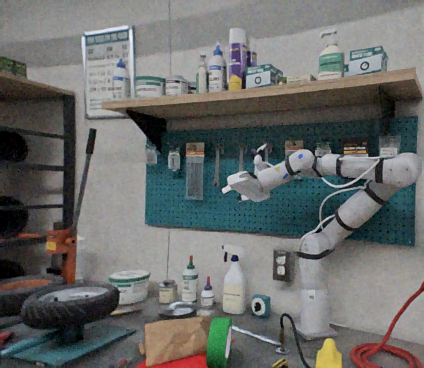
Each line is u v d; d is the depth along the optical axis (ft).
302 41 4.791
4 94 6.816
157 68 5.828
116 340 4.099
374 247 4.376
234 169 5.149
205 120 5.447
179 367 3.484
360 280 4.446
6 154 6.583
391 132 4.238
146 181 5.839
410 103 4.222
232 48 4.410
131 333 4.269
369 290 4.401
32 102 7.024
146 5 5.903
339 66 3.866
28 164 5.971
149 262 5.884
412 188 4.138
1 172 7.374
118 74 5.202
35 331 4.433
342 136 4.481
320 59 3.949
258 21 5.069
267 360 3.617
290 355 3.729
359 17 4.483
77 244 6.066
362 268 4.436
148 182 5.822
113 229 6.216
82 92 6.513
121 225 6.144
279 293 4.908
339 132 4.498
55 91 6.346
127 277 5.298
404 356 3.776
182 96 4.626
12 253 7.223
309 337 4.086
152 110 5.146
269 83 4.196
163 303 5.280
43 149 6.918
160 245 5.796
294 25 4.841
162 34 5.779
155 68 5.845
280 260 4.730
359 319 4.453
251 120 5.112
